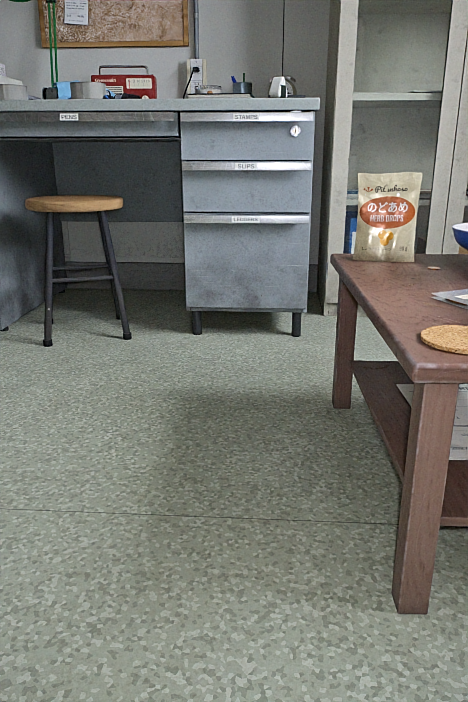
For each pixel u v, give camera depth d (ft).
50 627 2.409
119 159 7.617
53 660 2.252
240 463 3.676
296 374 5.147
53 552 2.860
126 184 7.717
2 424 4.206
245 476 3.529
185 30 7.145
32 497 3.316
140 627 2.408
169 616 2.465
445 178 6.323
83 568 2.750
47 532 3.011
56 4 7.160
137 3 7.097
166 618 2.455
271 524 3.074
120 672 2.200
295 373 5.170
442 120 6.134
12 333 6.319
